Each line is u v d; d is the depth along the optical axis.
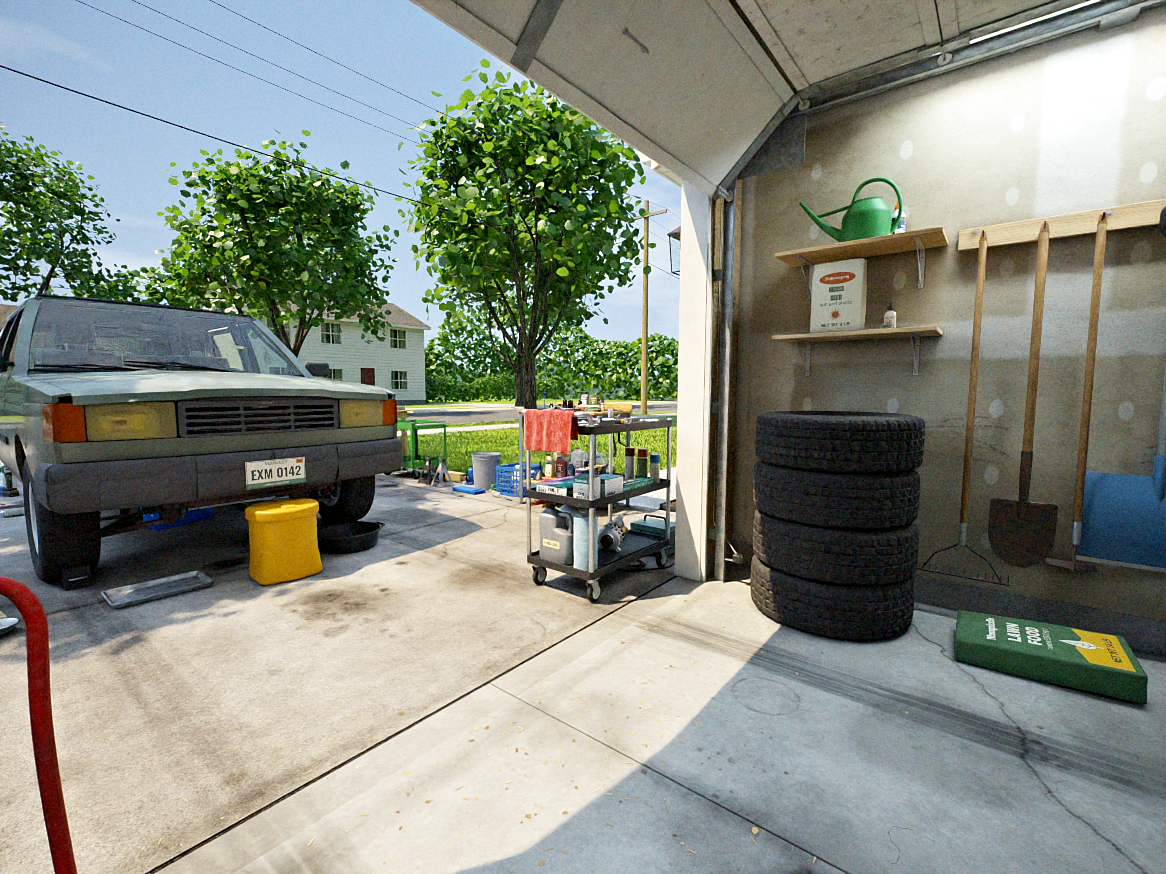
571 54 1.641
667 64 1.865
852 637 2.148
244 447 2.853
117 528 2.985
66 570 2.691
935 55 2.095
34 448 2.424
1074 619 2.216
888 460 2.087
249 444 2.871
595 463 4.247
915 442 2.130
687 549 2.879
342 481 3.814
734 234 2.678
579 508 2.800
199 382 2.734
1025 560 2.259
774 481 2.296
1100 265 2.029
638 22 1.678
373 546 3.445
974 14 1.866
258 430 3.077
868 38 1.995
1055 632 2.026
